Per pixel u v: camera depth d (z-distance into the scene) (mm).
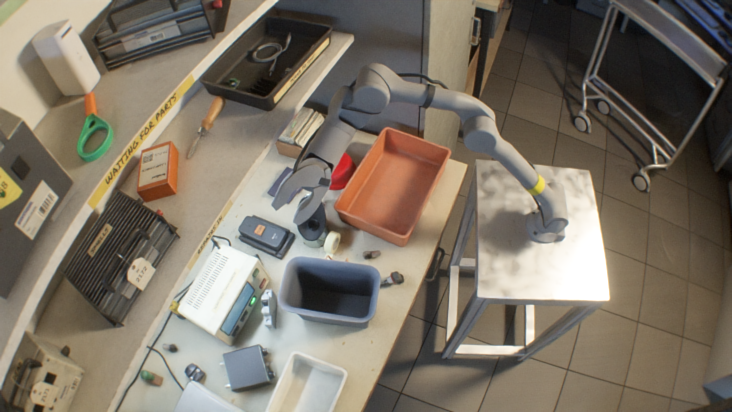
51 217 405
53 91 540
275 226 1105
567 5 3056
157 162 752
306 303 1008
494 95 2457
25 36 436
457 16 1144
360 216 1129
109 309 574
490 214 1095
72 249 690
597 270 978
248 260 947
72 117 518
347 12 963
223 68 917
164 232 656
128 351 591
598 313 1687
